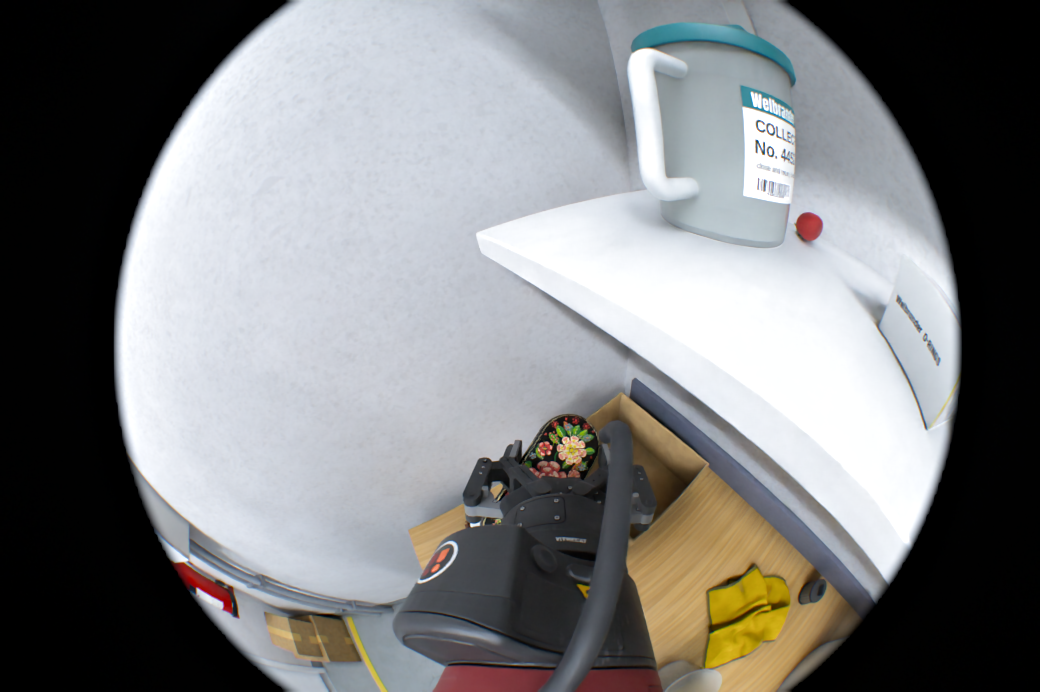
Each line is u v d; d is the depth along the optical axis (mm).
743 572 227
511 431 464
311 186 146
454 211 237
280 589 281
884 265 69
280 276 165
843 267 85
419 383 315
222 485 161
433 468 407
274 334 182
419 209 218
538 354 402
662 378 473
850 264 87
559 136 243
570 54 179
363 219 192
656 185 100
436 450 389
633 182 319
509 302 329
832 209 107
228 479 171
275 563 277
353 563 435
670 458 397
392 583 607
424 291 264
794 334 59
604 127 259
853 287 69
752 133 68
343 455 295
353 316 231
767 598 163
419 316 274
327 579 417
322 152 134
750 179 86
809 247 109
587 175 288
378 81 121
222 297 124
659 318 77
